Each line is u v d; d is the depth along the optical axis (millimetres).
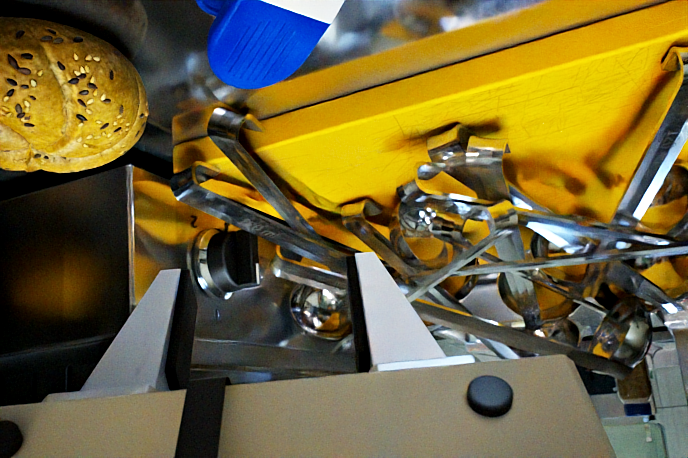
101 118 329
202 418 96
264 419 98
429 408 98
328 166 485
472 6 348
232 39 293
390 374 103
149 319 146
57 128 321
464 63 398
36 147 332
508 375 102
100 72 317
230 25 287
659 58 374
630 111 440
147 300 151
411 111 410
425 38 373
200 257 493
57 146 337
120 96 329
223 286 498
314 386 102
